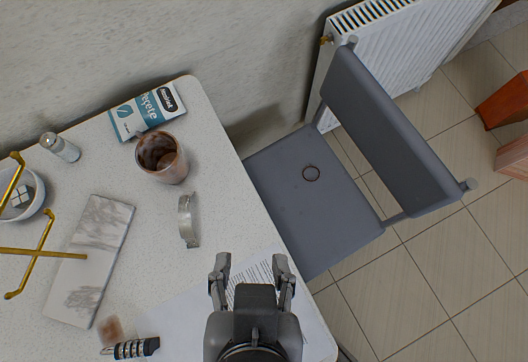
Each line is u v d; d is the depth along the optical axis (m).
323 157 0.913
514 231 1.302
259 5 0.656
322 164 0.907
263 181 0.897
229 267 0.258
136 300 0.562
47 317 0.557
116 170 0.638
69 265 0.570
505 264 1.264
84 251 0.577
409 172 0.610
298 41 0.833
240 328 0.154
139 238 0.595
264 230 0.593
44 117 0.638
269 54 0.823
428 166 0.560
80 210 0.615
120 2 0.505
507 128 1.443
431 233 1.311
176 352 0.534
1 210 0.375
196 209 0.609
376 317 1.221
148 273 0.576
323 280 1.270
